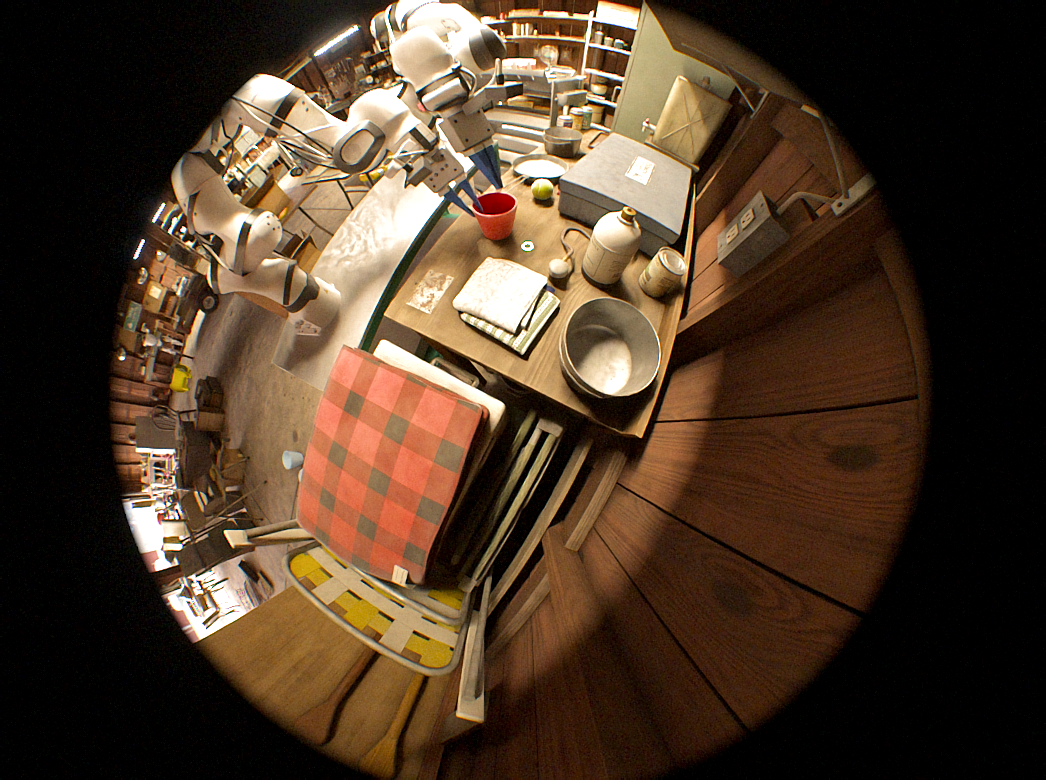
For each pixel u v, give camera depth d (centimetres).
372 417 36.5
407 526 34.3
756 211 14.6
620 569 33.9
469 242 51.3
